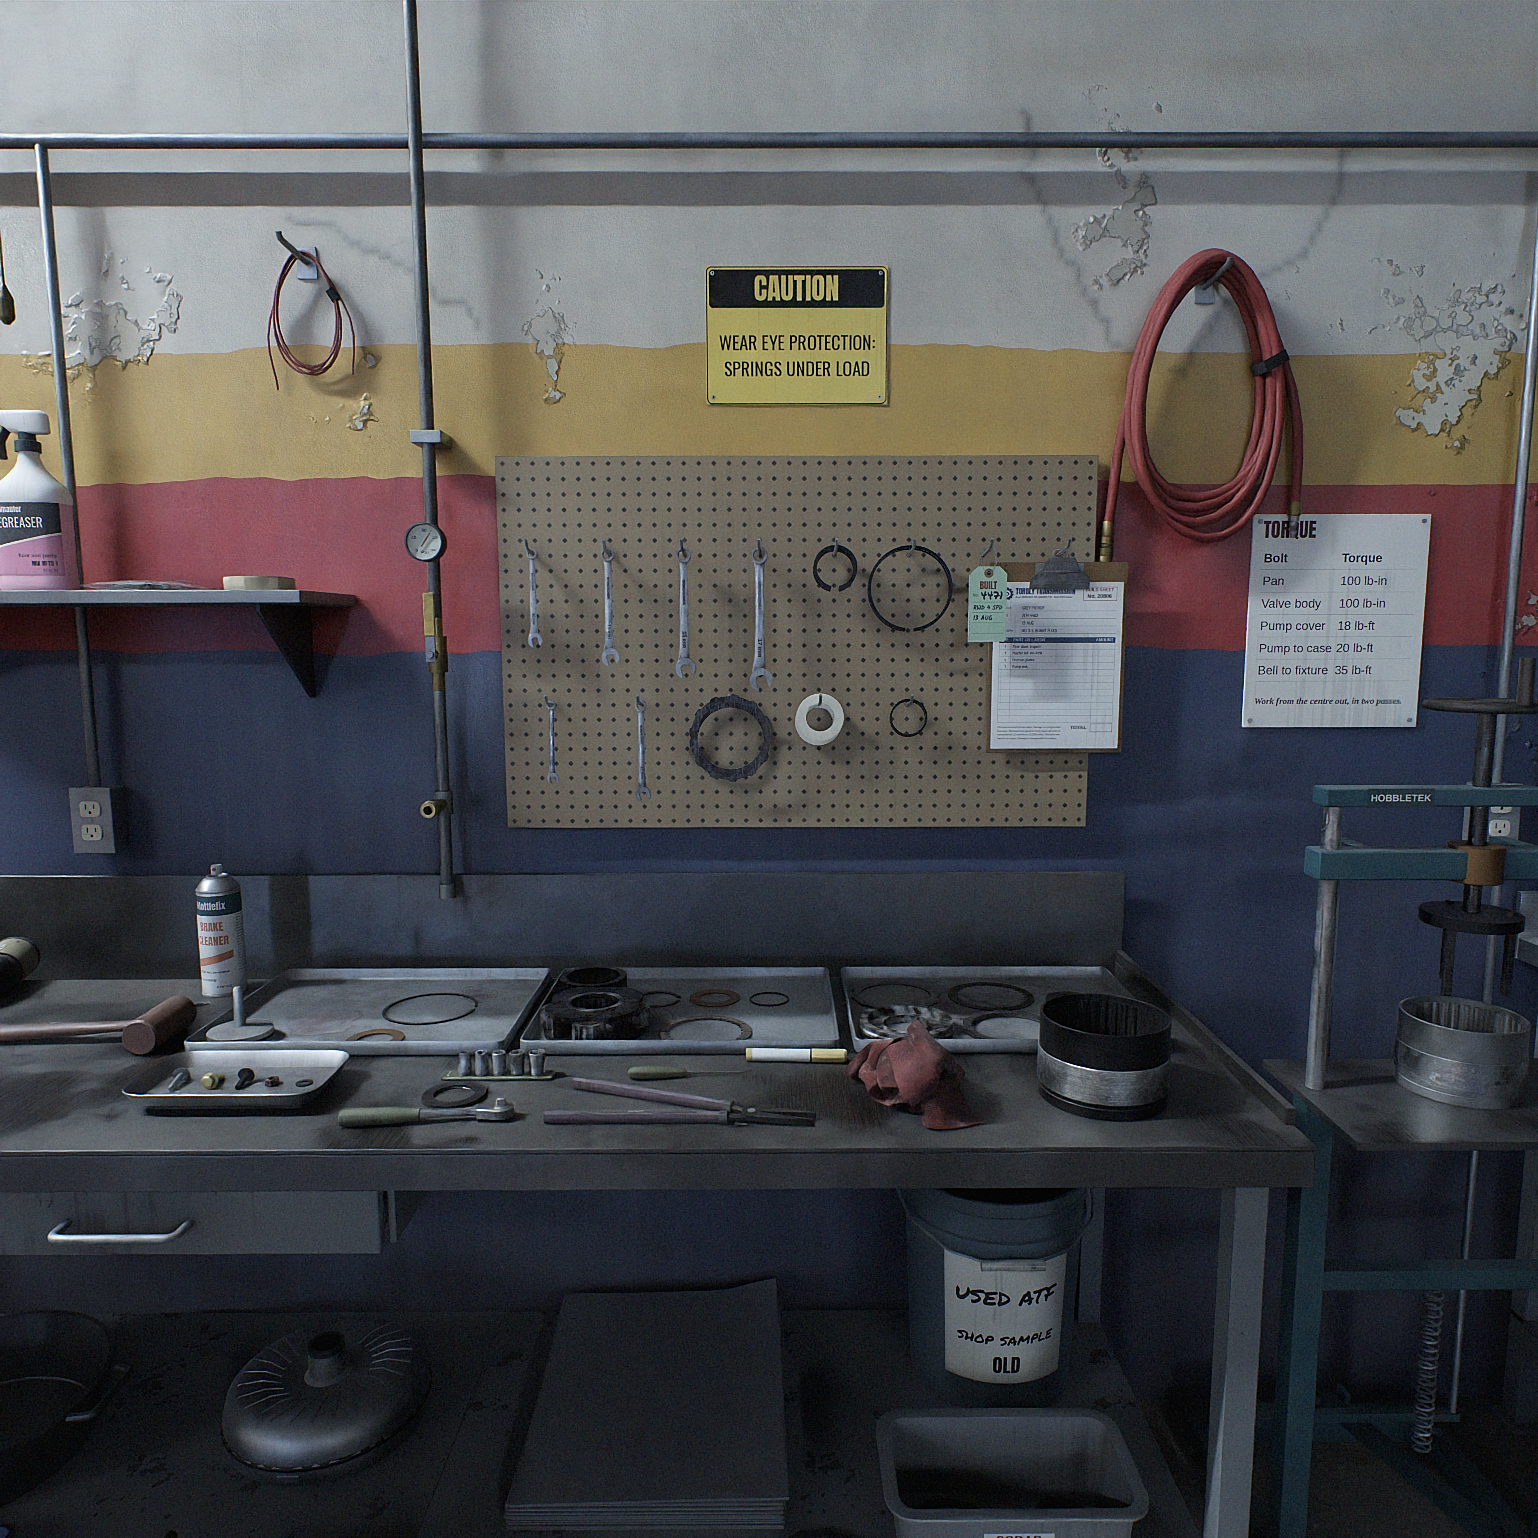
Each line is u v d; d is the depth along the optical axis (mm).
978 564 1828
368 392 1810
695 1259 2013
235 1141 1244
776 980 1805
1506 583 1833
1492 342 1806
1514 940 1477
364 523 1838
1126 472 1831
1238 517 1841
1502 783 1855
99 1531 1498
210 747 1886
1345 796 1459
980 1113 1311
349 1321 1787
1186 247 1785
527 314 1795
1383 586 1852
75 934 1898
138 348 1800
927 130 1760
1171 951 1940
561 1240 2007
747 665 1849
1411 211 1779
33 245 1778
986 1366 1699
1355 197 1775
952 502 1815
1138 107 1756
